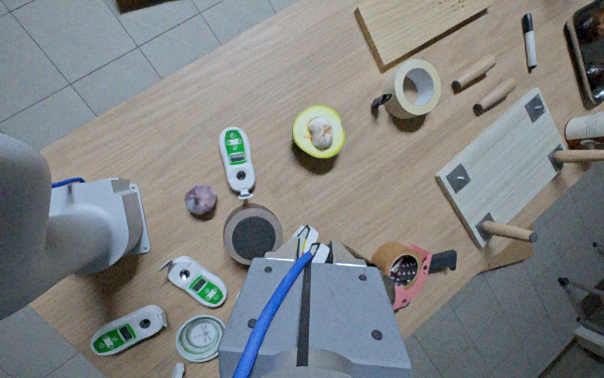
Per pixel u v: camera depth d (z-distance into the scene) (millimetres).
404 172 619
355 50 563
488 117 670
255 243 472
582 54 702
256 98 518
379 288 187
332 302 171
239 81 507
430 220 650
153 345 507
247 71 509
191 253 511
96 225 370
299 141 496
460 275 689
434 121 629
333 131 512
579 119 719
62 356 1219
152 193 484
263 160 532
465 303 1826
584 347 2148
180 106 484
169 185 490
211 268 523
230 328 148
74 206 389
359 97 574
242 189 507
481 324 1881
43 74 1114
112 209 404
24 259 232
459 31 626
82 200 393
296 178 553
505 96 678
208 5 1255
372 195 602
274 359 132
